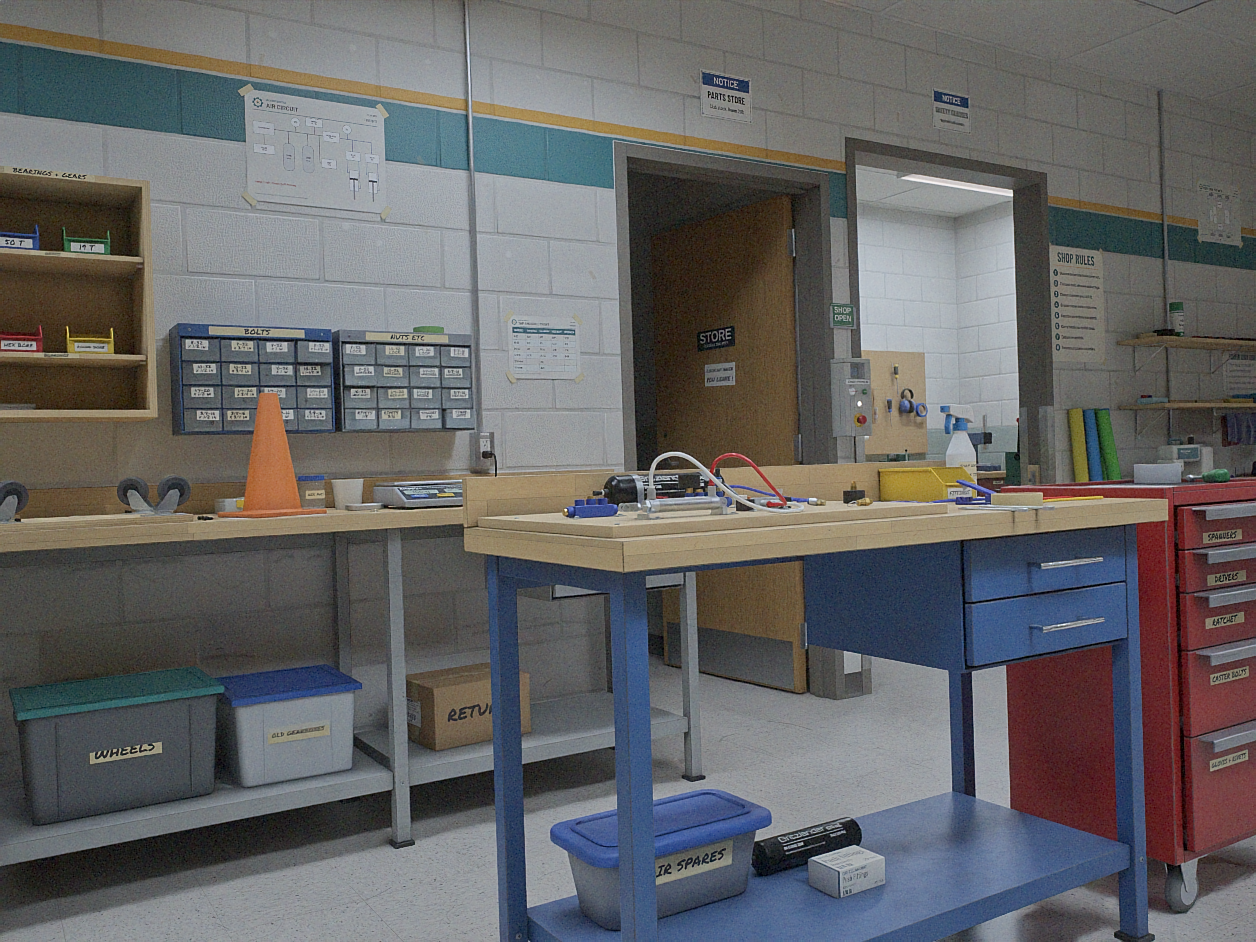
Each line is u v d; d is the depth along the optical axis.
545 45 3.723
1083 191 5.311
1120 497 2.306
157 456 3.046
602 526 1.532
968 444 2.478
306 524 2.672
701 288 4.944
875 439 8.007
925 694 4.450
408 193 3.452
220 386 3.000
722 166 4.116
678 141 4.017
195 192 3.109
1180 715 2.253
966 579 1.903
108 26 2.992
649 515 1.641
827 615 2.203
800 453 4.521
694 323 4.992
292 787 2.740
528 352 3.669
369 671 3.364
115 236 2.987
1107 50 5.078
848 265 4.467
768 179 4.272
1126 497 2.294
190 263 3.099
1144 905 2.161
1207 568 2.260
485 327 3.589
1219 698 2.277
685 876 1.889
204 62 3.126
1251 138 6.139
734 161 4.147
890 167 4.770
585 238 3.799
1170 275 5.697
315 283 3.292
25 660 2.866
